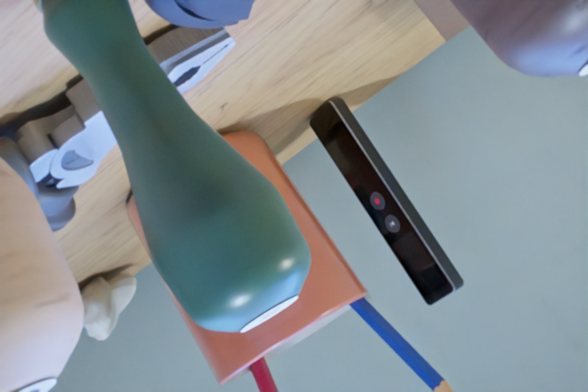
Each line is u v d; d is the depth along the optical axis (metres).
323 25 0.318
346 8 0.315
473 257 0.452
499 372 0.449
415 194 0.462
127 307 0.536
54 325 0.080
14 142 0.259
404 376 0.469
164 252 0.143
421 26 0.388
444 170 0.456
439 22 0.337
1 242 0.079
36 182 0.259
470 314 0.454
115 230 0.406
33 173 0.245
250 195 0.143
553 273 0.436
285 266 0.142
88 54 0.154
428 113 0.458
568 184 0.432
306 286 0.338
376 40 0.369
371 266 0.473
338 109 0.405
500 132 0.444
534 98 0.436
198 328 0.350
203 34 0.246
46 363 0.081
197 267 0.140
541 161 0.436
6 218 0.080
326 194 0.482
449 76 0.453
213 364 0.350
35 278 0.079
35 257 0.081
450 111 0.453
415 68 0.459
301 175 0.487
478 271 0.451
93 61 0.153
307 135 0.447
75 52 0.155
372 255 0.473
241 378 0.507
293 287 0.145
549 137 0.434
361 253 0.475
